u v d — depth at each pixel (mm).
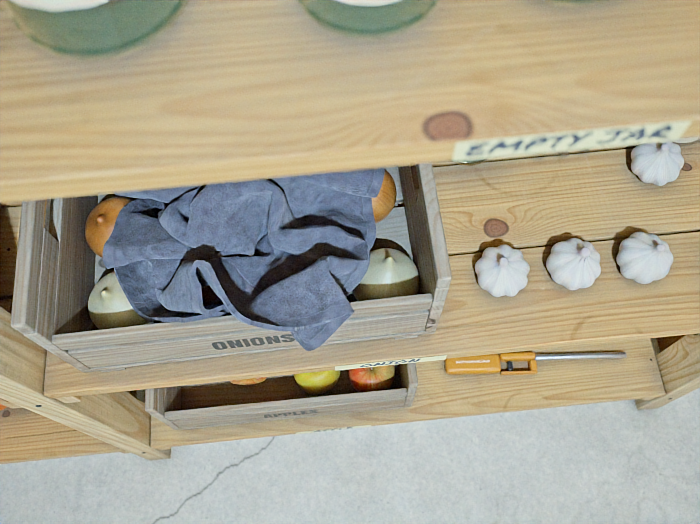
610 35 350
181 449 1152
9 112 338
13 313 552
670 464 1127
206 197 609
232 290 626
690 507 1101
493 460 1135
